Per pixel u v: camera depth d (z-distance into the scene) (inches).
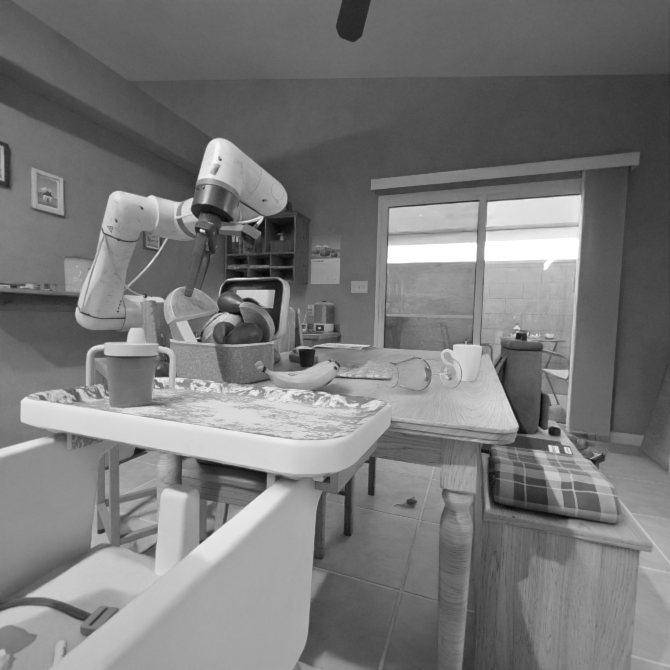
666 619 46.20
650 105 106.37
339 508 70.74
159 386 29.92
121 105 95.31
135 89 98.92
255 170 36.43
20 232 81.18
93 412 18.52
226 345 35.06
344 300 140.95
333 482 16.98
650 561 57.36
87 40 144.49
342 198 139.26
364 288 137.79
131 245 46.55
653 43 95.28
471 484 26.89
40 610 17.29
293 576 15.86
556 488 35.74
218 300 42.27
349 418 22.35
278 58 132.42
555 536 34.12
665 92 105.07
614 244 106.92
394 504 72.77
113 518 50.39
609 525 33.87
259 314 37.96
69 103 86.85
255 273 146.24
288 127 145.42
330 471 14.97
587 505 34.06
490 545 36.11
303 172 144.17
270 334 39.00
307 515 16.98
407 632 43.32
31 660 14.85
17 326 81.46
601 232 108.70
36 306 84.17
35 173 82.88
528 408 59.55
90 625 16.09
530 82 116.36
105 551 21.54
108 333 101.87
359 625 44.13
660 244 107.13
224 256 147.24
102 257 46.30
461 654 28.49
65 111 88.79
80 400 24.01
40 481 19.96
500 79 119.20
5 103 77.59
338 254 140.68
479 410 28.61
